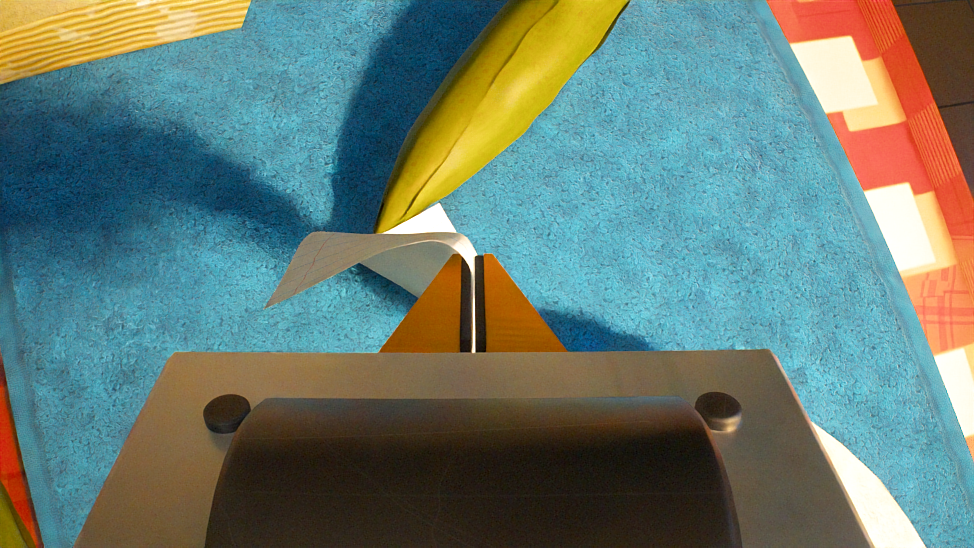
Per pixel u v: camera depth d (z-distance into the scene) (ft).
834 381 0.863
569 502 0.201
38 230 0.862
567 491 0.203
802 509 0.265
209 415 0.300
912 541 0.726
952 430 0.854
